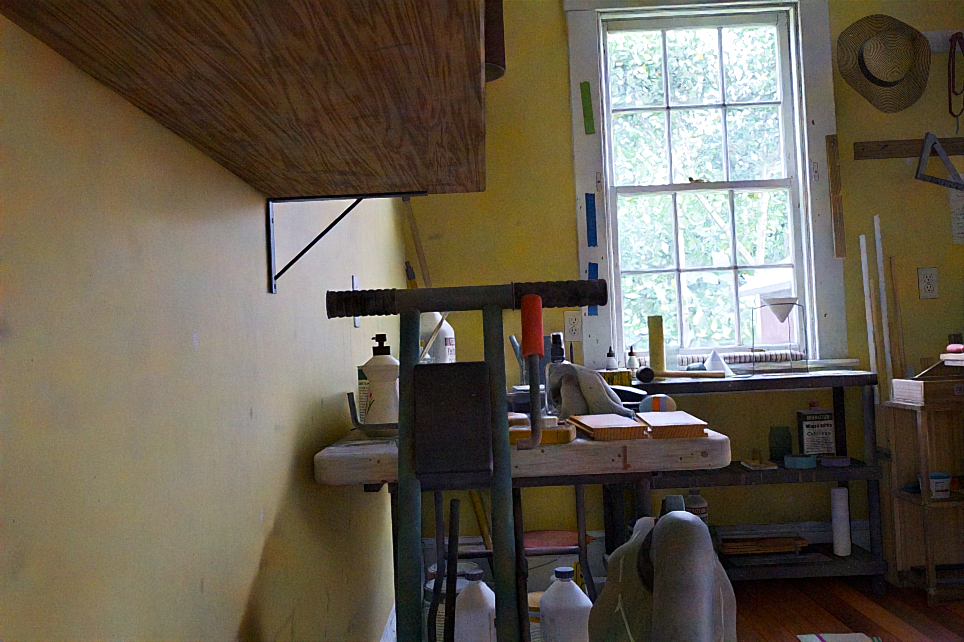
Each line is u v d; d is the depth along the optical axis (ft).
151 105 2.585
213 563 3.163
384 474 4.375
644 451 4.367
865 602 9.986
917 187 11.508
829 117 11.475
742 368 11.260
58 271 2.108
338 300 3.704
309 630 4.706
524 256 11.529
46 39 2.028
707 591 2.554
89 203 2.292
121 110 2.526
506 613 3.109
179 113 2.682
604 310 11.437
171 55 2.171
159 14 1.912
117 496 2.382
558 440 4.418
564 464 4.369
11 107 1.929
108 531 2.317
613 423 4.692
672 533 2.654
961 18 11.558
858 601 10.034
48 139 2.089
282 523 4.216
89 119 2.315
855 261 11.491
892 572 10.632
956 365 9.383
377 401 5.178
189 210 3.076
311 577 4.817
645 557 2.909
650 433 4.460
